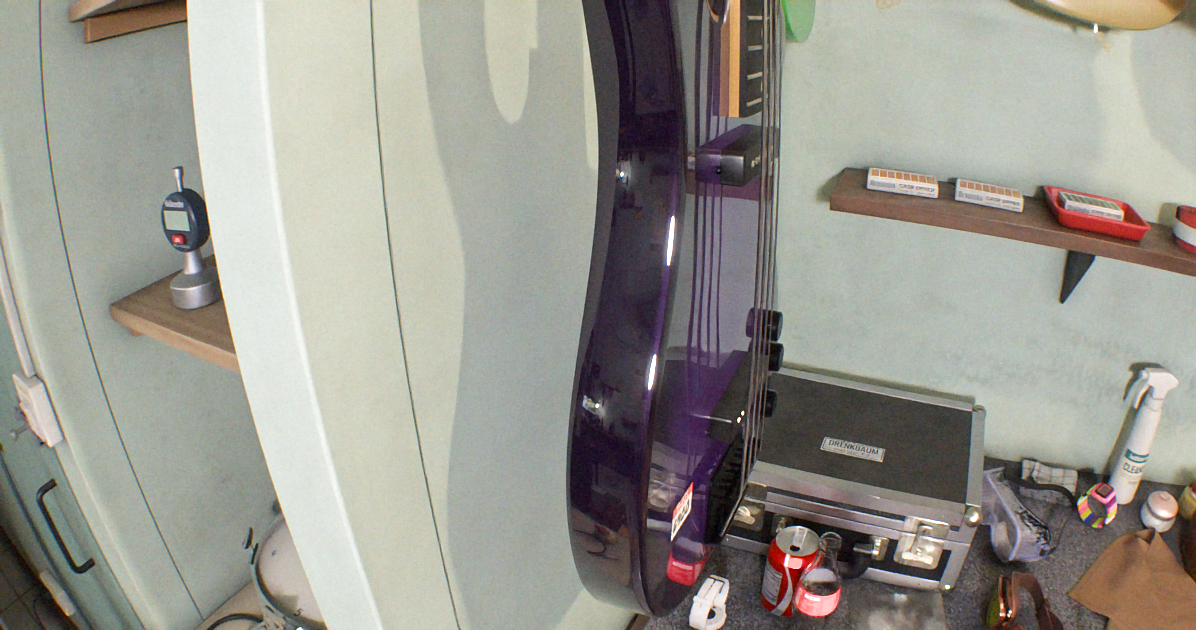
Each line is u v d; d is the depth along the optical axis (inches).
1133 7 25.09
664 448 14.37
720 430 17.47
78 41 20.18
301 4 10.32
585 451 13.89
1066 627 28.08
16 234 19.36
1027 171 35.61
